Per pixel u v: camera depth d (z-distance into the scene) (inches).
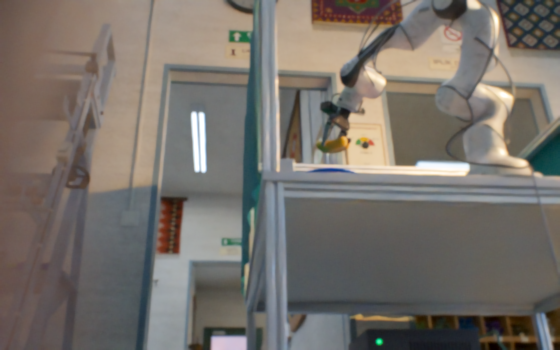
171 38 127.39
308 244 69.17
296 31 132.30
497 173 56.53
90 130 97.33
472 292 91.91
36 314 2.24
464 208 59.42
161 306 240.49
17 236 2.10
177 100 196.27
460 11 66.54
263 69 58.26
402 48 73.91
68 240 81.96
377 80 76.86
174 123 210.02
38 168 2.41
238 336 402.92
